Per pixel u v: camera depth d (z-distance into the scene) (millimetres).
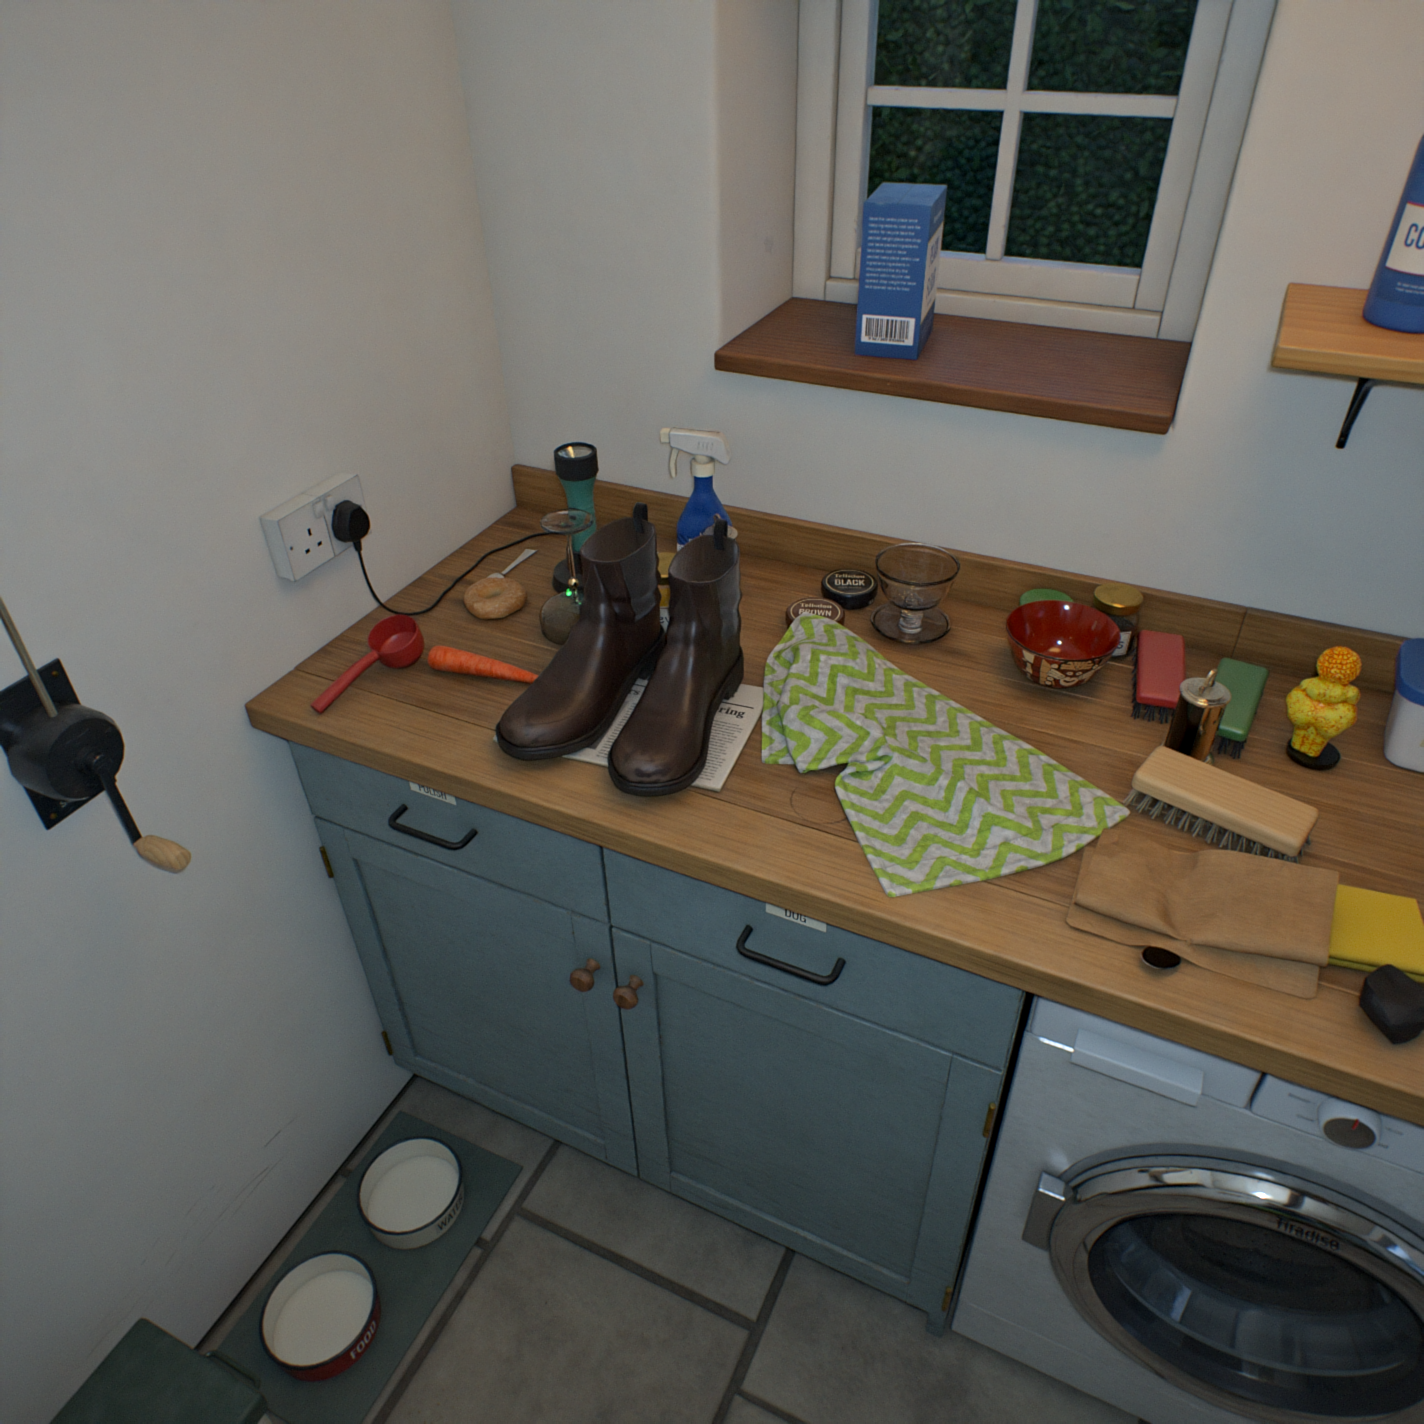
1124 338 1461
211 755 1326
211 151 1123
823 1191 1451
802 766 1202
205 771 1324
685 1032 1383
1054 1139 1207
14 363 995
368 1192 1739
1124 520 1360
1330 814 1139
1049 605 1360
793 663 1326
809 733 1226
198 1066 1440
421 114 1379
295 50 1185
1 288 968
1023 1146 1239
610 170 1406
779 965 1145
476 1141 1833
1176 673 1284
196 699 1284
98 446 1090
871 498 1503
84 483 1086
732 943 1222
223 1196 1552
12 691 1066
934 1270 1423
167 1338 1322
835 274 1631
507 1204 1743
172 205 1098
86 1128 1294
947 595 1512
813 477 1525
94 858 1209
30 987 1175
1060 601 1357
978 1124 1205
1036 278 1509
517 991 1520
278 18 1156
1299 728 1195
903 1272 1476
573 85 1365
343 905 1595
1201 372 1225
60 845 1165
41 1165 1247
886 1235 1441
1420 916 991
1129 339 1458
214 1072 1471
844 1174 1403
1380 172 1054
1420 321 981
